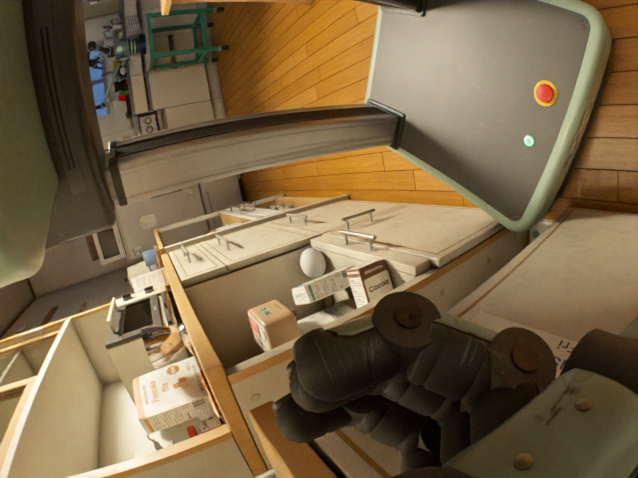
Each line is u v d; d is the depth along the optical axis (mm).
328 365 52
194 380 535
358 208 1126
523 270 361
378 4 572
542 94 405
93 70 2443
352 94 1223
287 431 71
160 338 505
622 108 412
